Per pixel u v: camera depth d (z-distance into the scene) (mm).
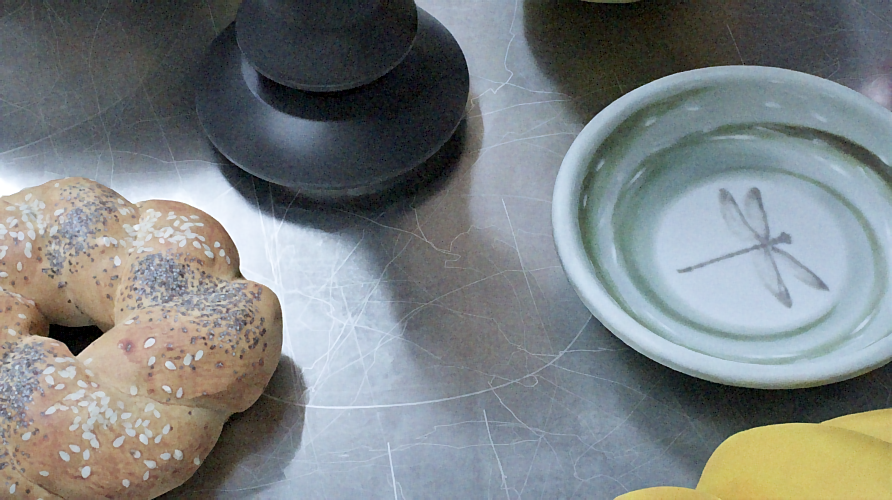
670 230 443
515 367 429
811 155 454
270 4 437
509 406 422
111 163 469
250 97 457
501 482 410
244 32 448
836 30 496
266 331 413
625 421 419
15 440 390
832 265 436
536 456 414
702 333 423
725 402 422
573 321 437
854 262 436
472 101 481
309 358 431
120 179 466
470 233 454
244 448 416
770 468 328
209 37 496
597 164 444
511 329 436
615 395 424
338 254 450
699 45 493
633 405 422
